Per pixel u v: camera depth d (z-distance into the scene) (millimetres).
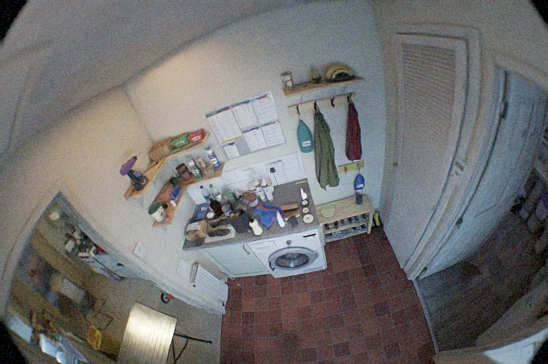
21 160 288
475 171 607
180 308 1920
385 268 1727
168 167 1662
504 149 468
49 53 121
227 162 1702
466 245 1114
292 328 1532
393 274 1641
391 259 1777
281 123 1495
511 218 1249
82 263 2279
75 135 686
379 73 1226
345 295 1658
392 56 1006
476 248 1217
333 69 1094
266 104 1379
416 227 1284
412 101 963
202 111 1379
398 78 1042
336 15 953
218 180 1819
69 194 609
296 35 1060
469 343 656
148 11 328
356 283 1719
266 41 1082
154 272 1116
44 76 176
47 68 164
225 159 1680
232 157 1663
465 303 1009
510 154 484
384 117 1473
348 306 1557
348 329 1372
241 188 1900
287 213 1521
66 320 1465
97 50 338
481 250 1294
